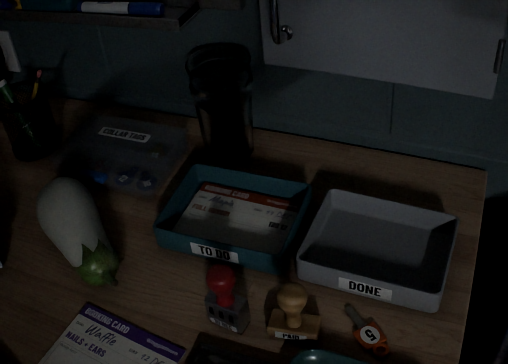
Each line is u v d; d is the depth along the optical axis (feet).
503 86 2.288
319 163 2.631
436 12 1.911
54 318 2.024
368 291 2.036
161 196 2.501
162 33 2.663
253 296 2.093
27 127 2.684
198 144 2.764
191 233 2.286
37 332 1.976
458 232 2.291
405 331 1.959
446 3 1.877
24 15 2.506
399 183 2.516
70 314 2.038
